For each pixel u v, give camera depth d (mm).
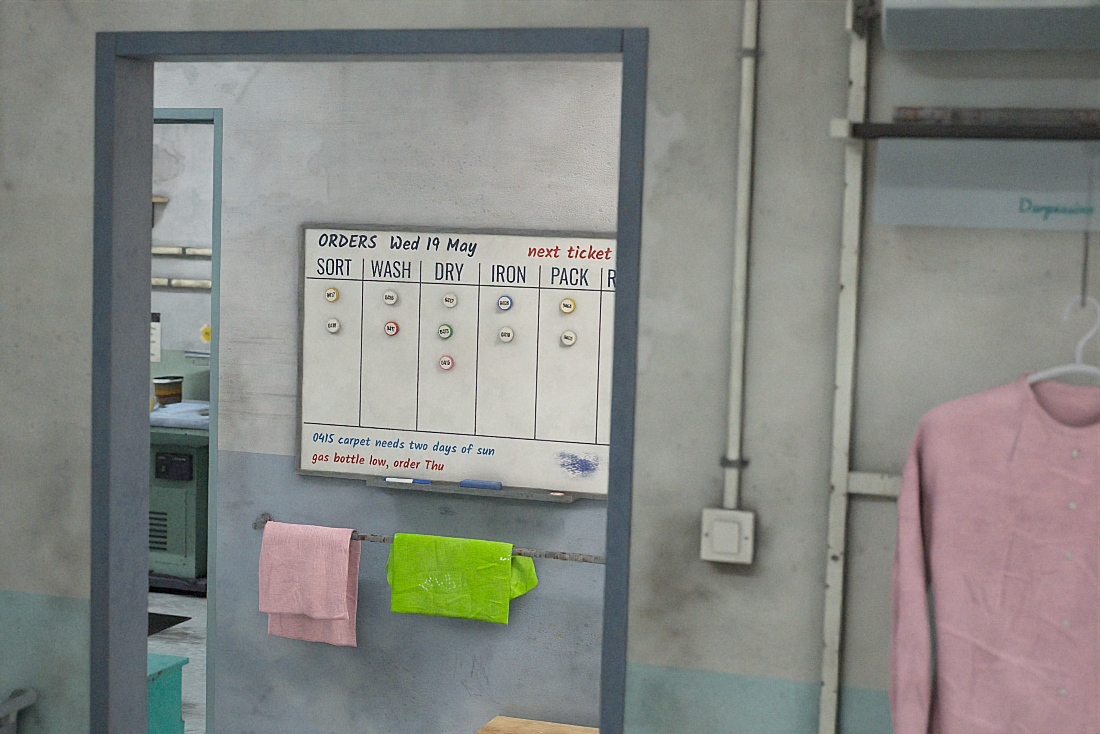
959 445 2372
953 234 2465
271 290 4845
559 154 4545
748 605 2601
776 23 2524
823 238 2525
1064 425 2320
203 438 7746
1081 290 2343
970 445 2368
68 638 2995
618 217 2617
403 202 4697
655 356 2620
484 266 4622
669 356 2613
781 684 2593
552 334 4575
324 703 4886
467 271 4639
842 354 2504
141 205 2985
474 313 4641
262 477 4897
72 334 2948
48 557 2996
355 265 4743
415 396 4714
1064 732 2348
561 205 4554
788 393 2558
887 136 2354
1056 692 2345
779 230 2545
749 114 2527
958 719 2387
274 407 4869
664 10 2576
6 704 2882
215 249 4893
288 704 4923
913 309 2491
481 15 2669
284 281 4830
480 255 4624
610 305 4517
